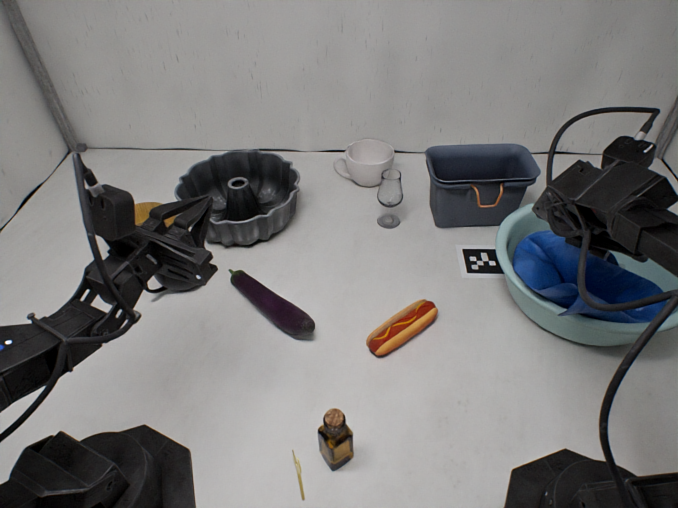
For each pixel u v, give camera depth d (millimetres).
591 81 1130
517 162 1027
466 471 669
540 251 858
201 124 1270
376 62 1129
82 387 786
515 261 819
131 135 1312
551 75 1117
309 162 1257
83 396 774
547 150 1254
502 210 1011
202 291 933
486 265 960
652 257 420
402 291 916
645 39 1055
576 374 775
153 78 1196
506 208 1006
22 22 1118
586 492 505
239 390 772
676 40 1055
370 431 715
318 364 803
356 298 907
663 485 436
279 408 747
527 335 833
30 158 1182
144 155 1308
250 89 1199
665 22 1030
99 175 1242
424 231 1041
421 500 643
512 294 858
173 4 1080
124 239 506
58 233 1076
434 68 1128
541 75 1118
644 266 895
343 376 785
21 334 466
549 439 699
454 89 1163
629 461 673
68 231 1080
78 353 486
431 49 1101
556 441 696
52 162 1259
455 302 892
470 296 902
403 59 1126
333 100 1202
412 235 1033
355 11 1062
